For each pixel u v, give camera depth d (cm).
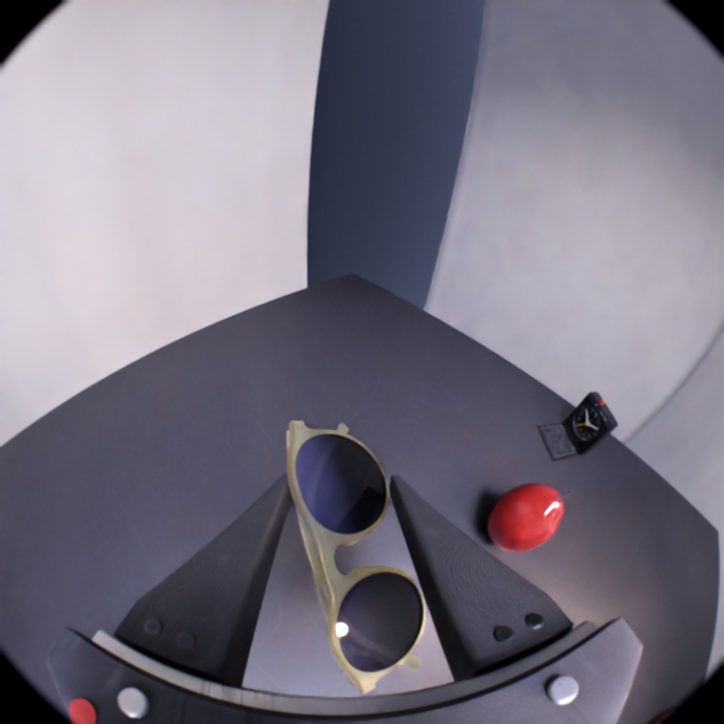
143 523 17.2
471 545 6.3
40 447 16.8
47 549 8.5
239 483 23.9
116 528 15.4
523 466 28.8
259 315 47.8
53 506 12.7
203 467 24.3
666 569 11.8
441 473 27.9
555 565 18.2
